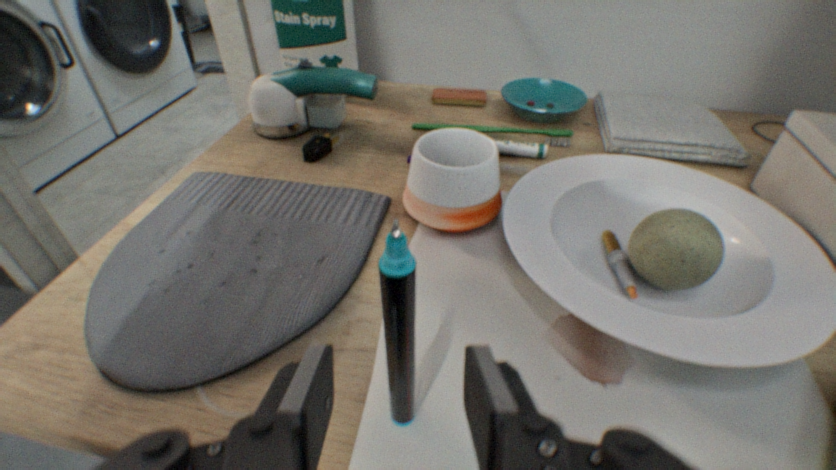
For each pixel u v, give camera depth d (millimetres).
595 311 259
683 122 485
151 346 272
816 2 480
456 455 228
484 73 617
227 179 420
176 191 409
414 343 195
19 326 295
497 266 339
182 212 379
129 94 2158
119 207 1702
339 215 374
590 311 258
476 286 322
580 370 268
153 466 75
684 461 78
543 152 458
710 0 502
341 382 262
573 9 540
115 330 282
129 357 267
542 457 79
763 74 540
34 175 1751
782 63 527
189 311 294
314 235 355
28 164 1721
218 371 261
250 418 89
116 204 1718
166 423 242
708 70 551
